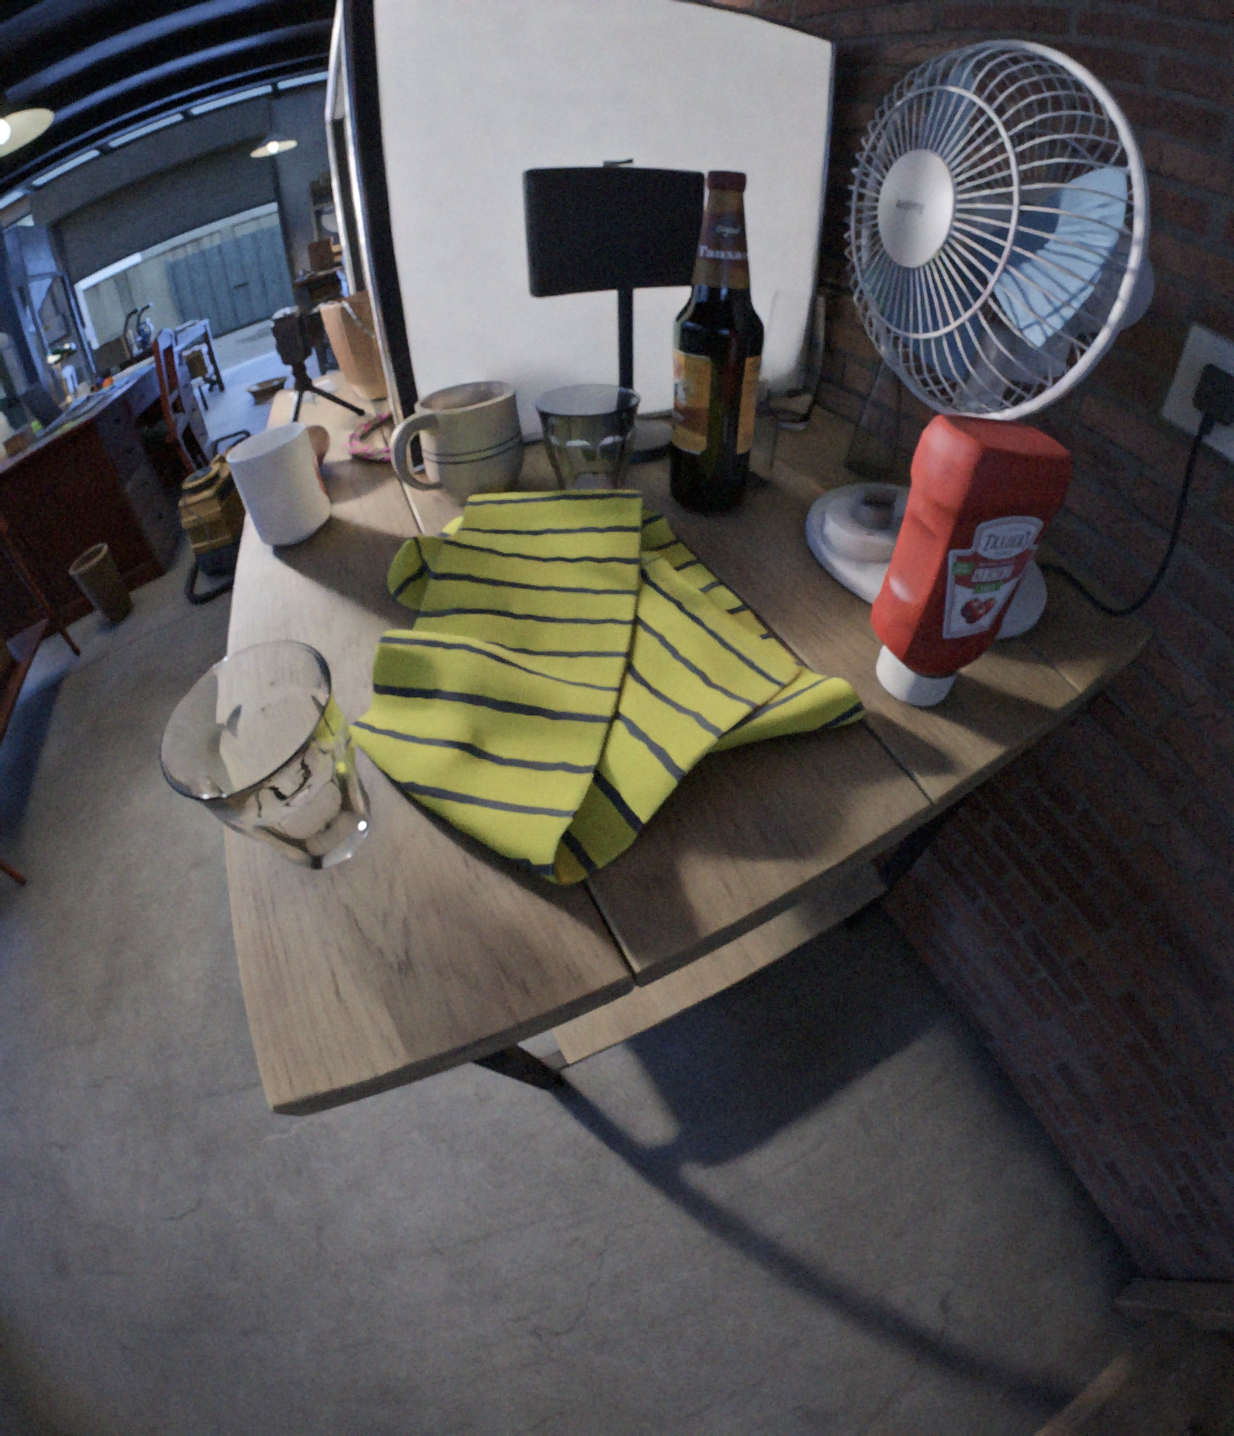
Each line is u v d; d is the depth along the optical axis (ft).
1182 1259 1.137
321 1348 1.383
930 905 2.840
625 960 0.773
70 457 4.112
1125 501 1.247
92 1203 1.539
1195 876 1.326
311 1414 1.036
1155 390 0.993
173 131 7.226
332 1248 1.837
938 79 0.478
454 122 0.922
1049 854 1.970
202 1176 1.937
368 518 1.520
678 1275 1.915
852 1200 2.139
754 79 1.056
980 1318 1.514
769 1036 2.795
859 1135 2.383
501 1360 1.525
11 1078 1.876
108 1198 1.612
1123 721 1.505
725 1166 2.321
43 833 3.305
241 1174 2.014
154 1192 1.763
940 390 1.678
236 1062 2.470
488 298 1.395
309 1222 1.915
